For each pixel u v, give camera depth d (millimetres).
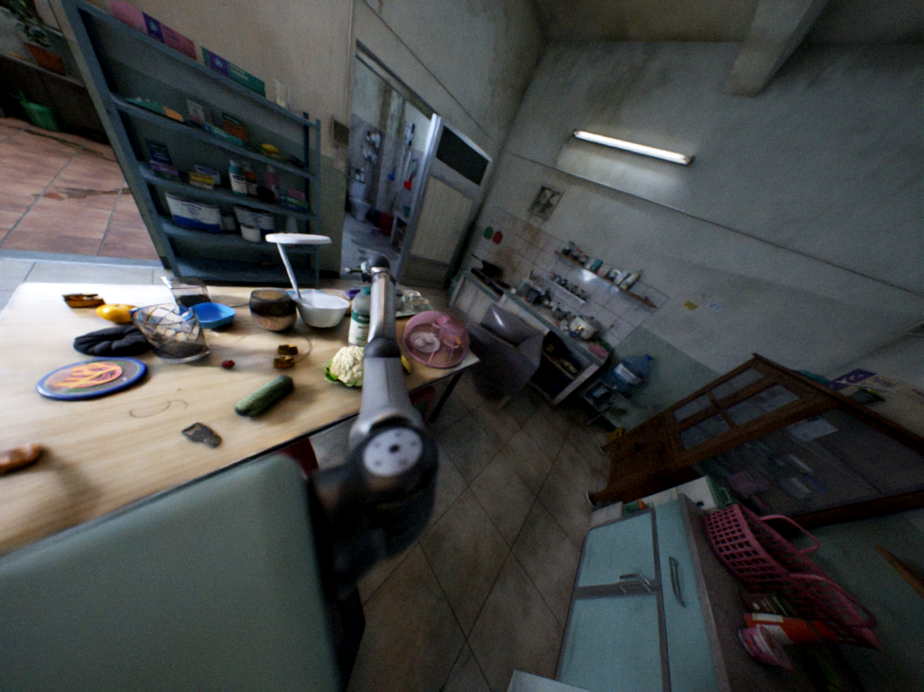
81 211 1656
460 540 1091
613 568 995
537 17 2081
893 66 1189
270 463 158
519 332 2061
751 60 1319
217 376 581
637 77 1865
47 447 380
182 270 1481
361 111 3933
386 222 4500
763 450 1002
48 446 381
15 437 374
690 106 1694
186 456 443
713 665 553
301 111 1516
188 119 1262
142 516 118
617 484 1481
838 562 845
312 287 2167
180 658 94
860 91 1258
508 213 2894
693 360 1923
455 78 1974
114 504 365
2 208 1400
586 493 1620
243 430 516
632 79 1888
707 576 707
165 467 420
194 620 102
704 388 1569
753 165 1545
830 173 1359
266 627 108
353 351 729
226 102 1305
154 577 106
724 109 1589
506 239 2978
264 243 1651
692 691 547
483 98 2244
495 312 2141
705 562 747
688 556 790
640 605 793
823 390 877
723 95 1581
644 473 1354
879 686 625
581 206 2311
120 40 1021
